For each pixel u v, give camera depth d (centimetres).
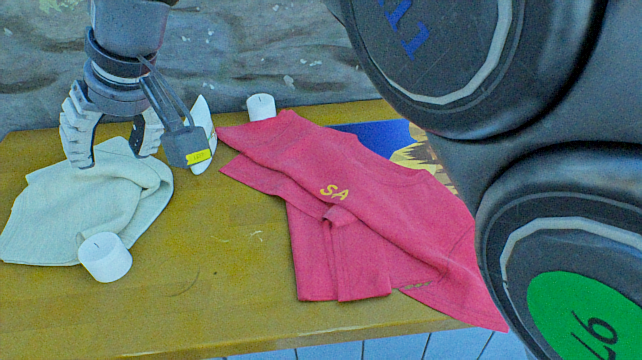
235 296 50.3
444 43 5.9
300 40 70.5
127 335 47.3
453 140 7.7
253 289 50.9
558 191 5.6
